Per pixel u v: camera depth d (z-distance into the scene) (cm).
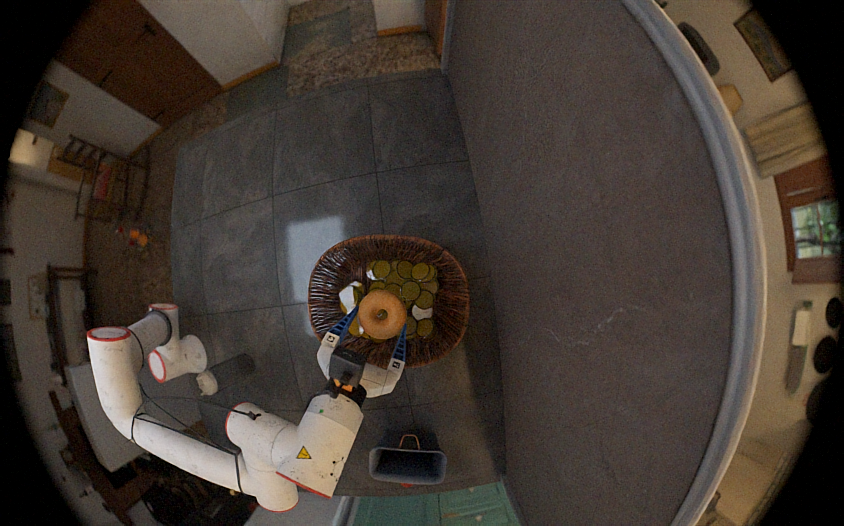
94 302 145.6
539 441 45.2
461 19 47.5
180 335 74.5
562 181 30.5
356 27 153.9
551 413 40.2
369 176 76.4
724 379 8.3
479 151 64.8
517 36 28.4
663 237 15.4
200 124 151.4
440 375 74.4
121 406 22.0
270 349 74.6
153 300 146.1
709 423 8.7
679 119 10.4
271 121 77.3
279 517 91.0
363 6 155.2
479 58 46.1
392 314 48.6
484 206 70.6
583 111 21.9
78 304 122.0
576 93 21.8
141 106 106.3
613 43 13.2
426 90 77.5
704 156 9.3
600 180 22.7
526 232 45.8
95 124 76.4
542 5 19.3
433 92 77.5
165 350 55.7
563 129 26.9
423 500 117.1
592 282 27.4
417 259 73.4
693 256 12.2
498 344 74.7
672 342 14.7
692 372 11.9
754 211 5.8
